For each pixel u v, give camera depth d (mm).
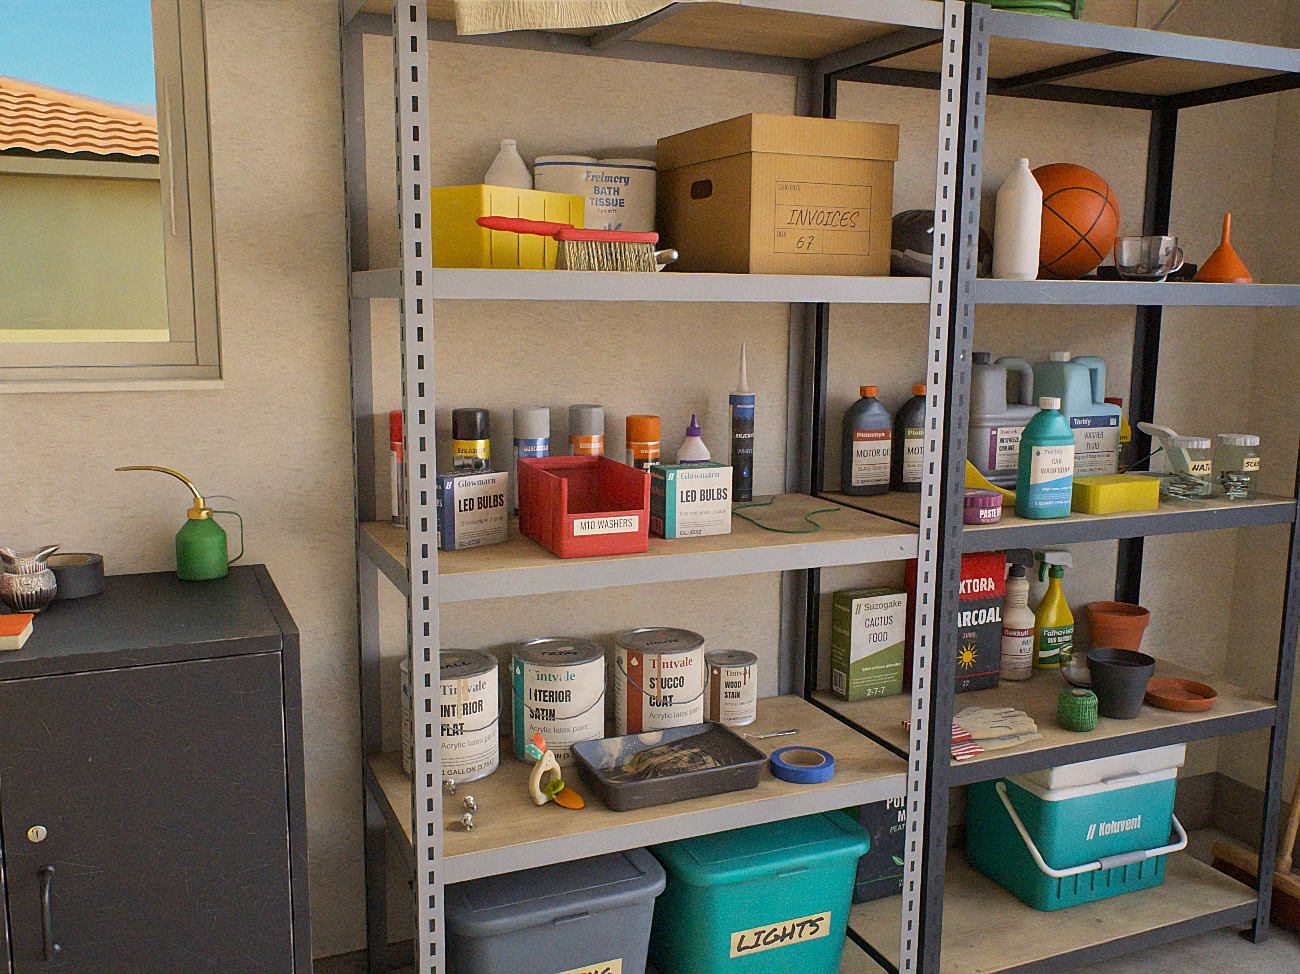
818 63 2284
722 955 2049
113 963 1586
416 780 1716
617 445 2263
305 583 2063
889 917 2436
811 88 2309
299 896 1676
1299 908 2553
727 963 2058
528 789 2002
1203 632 2993
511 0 1566
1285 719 2471
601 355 2223
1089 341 2699
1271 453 2886
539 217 1848
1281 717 2465
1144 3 2611
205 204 1964
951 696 2098
